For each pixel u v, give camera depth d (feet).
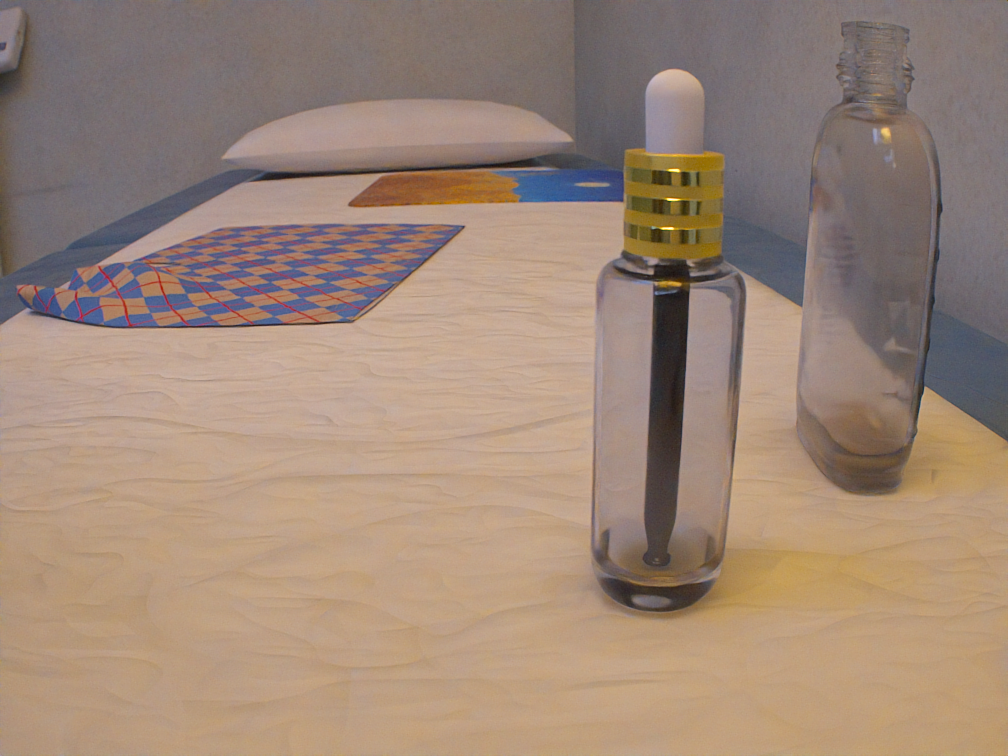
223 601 0.597
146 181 5.393
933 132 1.590
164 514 0.727
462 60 5.415
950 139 1.530
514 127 3.782
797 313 1.378
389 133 3.724
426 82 5.436
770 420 0.932
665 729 0.442
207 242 2.124
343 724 0.450
